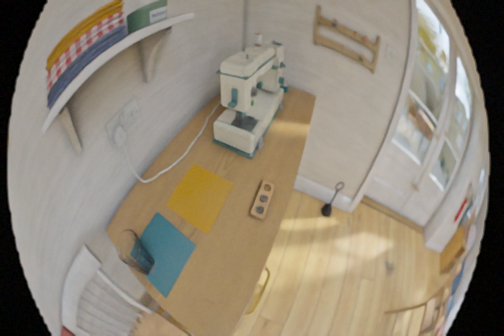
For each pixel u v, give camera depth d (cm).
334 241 119.6
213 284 36.5
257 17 86.6
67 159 21.4
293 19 78.1
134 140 50.5
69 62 8.7
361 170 110.2
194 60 67.4
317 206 140.5
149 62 40.8
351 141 103.6
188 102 74.3
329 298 90.7
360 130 95.4
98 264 25.5
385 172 120.5
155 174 56.1
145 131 54.8
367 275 95.5
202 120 75.8
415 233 105.7
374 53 62.4
